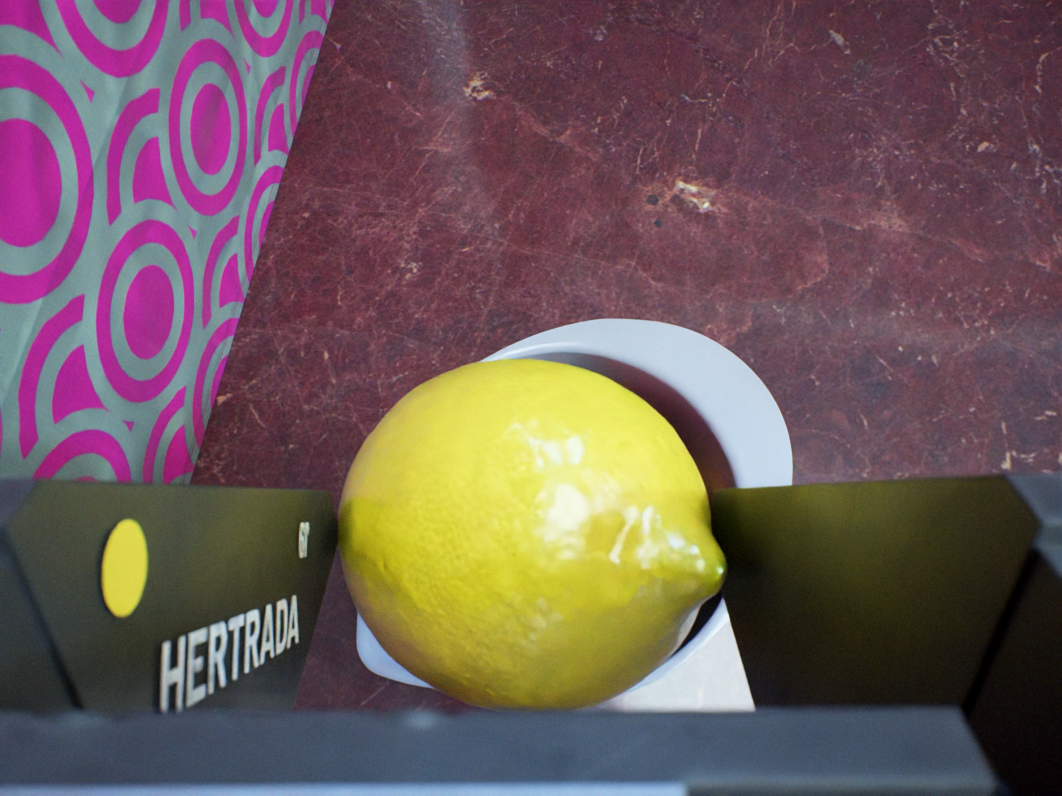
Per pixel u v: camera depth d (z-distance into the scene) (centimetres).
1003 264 44.3
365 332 44.2
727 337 43.4
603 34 50.0
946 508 6.6
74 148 29.5
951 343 42.9
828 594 9.2
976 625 6.2
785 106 47.9
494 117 48.3
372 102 48.9
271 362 43.8
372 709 38.1
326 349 43.9
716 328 43.6
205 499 8.8
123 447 35.4
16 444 28.8
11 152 26.6
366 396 43.0
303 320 44.5
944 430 41.5
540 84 48.9
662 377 25.9
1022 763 5.7
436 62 49.7
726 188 46.3
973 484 6.2
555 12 50.6
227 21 38.9
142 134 33.5
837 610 8.9
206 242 39.9
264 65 43.3
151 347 36.5
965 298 43.7
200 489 8.7
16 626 5.6
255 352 44.0
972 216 45.3
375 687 38.4
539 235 45.7
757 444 25.0
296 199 46.9
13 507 5.6
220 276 41.9
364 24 50.8
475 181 46.9
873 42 49.2
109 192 31.9
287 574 11.9
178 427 39.9
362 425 42.5
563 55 49.6
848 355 42.9
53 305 29.7
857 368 42.7
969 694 6.3
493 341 43.8
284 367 43.7
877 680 7.9
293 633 12.1
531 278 44.9
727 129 47.5
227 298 43.0
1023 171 46.1
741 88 48.4
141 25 32.4
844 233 45.2
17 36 26.1
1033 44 48.8
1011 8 49.6
